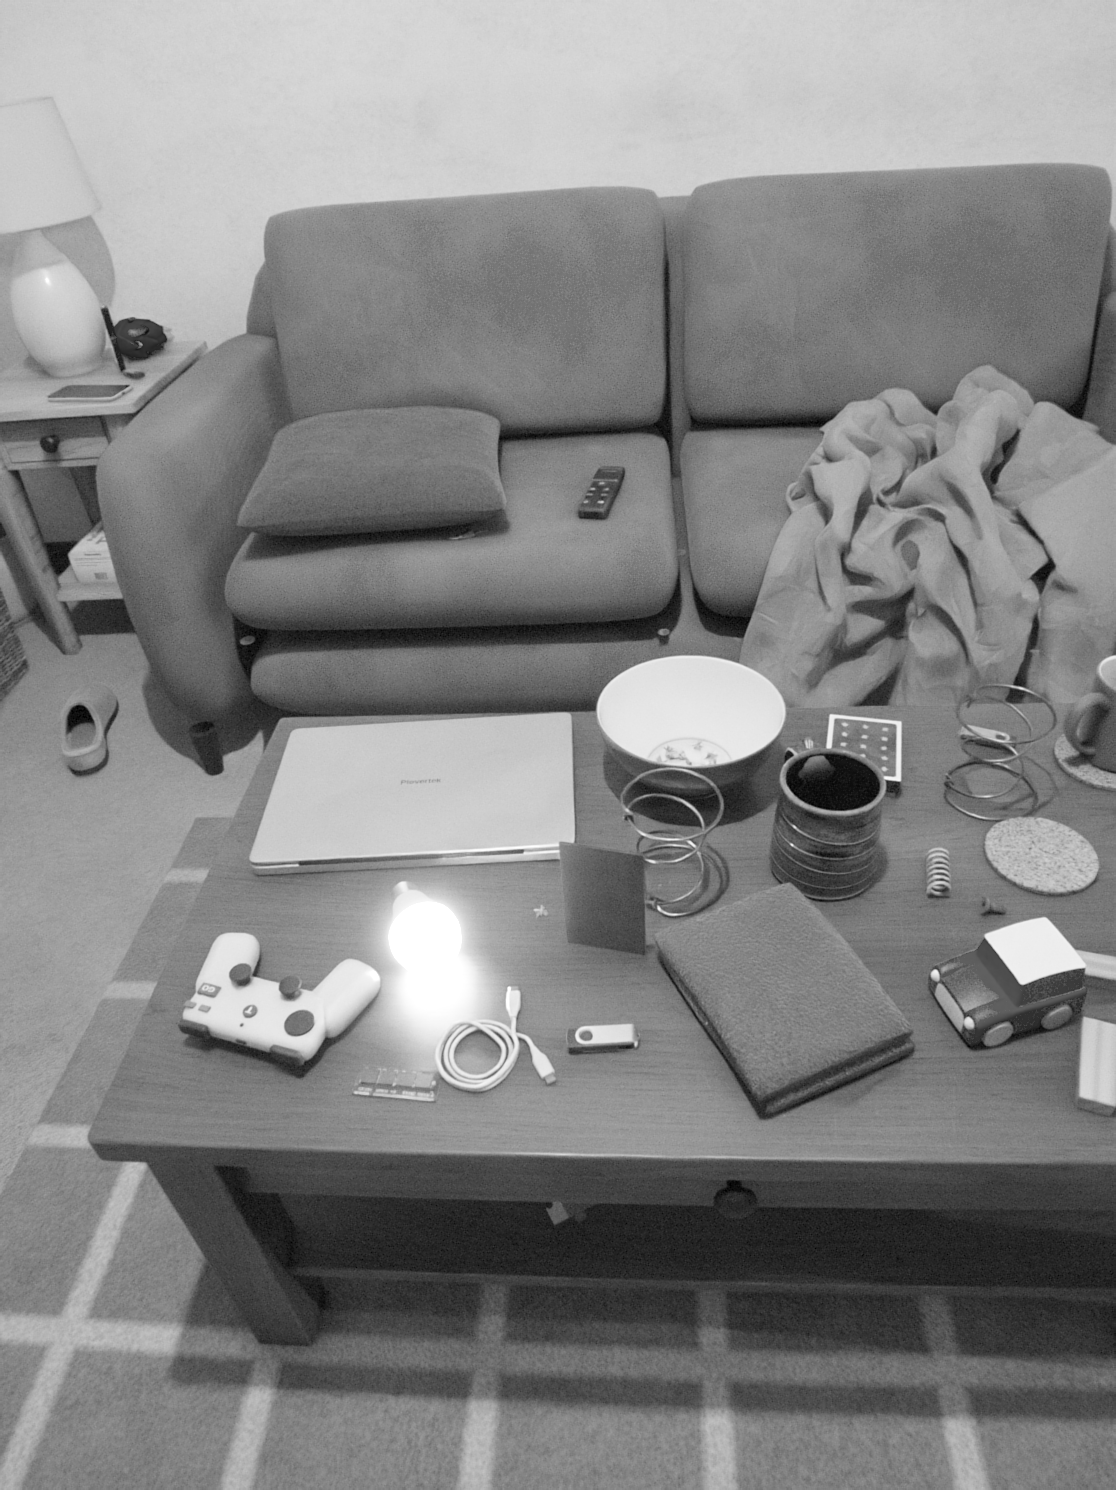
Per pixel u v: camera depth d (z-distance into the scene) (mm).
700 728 1082
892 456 1544
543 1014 821
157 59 1841
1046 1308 1001
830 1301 1025
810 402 1769
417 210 1693
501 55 1807
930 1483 890
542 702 1666
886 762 1007
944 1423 927
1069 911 866
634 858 795
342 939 902
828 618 1436
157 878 1613
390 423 1669
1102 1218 933
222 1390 995
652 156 1893
